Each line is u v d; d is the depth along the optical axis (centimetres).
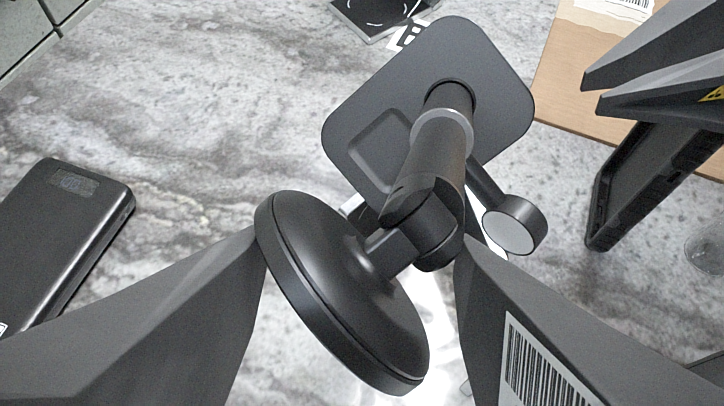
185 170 38.1
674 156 26.2
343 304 7.2
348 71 44.3
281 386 30.3
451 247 8.4
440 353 31.8
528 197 38.2
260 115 41.2
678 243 36.8
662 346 32.7
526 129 23.1
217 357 7.7
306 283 7.2
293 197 8.6
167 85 42.4
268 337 31.8
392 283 8.8
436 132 13.0
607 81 18.0
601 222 37.0
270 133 40.3
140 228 35.4
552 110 42.4
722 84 15.8
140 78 42.7
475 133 23.6
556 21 48.5
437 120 14.8
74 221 32.7
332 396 30.2
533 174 39.4
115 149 38.8
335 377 30.7
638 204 29.7
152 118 40.5
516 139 23.3
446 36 22.4
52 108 40.6
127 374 5.3
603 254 36.0
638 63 17.7
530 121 22.9
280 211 8.0
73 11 60.8
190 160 38.6
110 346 5.3
